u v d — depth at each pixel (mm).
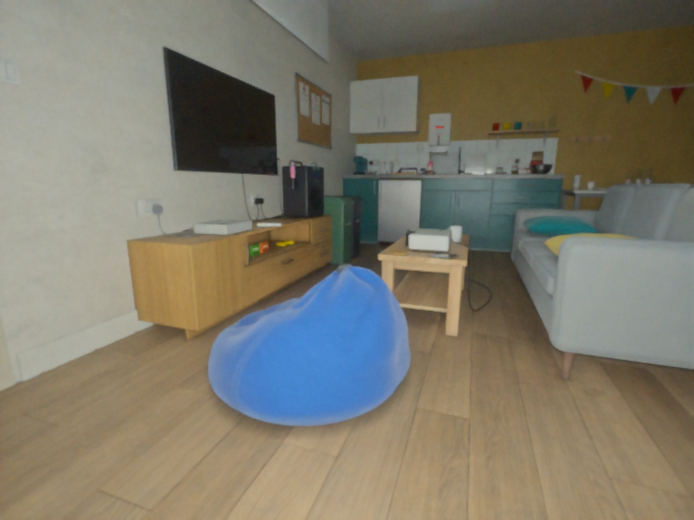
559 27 3826
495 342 1815
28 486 940
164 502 896
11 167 1357
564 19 3640
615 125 4114
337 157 4500
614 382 1454
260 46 2795
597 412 1262
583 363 1607
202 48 2226
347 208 3494
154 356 1646
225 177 2519
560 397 1349
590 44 4046
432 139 4686
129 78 1782
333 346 1113
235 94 2427
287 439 1119
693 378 1488
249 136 2610
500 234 4214
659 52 3863
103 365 1562
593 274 1317
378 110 4653
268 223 2476
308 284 2833
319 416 1116
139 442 1101
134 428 1164
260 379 1111
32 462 1020
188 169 2081
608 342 1345
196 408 1269
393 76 4811
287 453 1061
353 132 4818
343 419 1161
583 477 981
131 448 1076
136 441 1106
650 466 1021
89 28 1586
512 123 4454
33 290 1456
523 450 1079
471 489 940
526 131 4220
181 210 2162
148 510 876
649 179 4001
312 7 2599
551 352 1711
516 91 4373
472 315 2193
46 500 899
